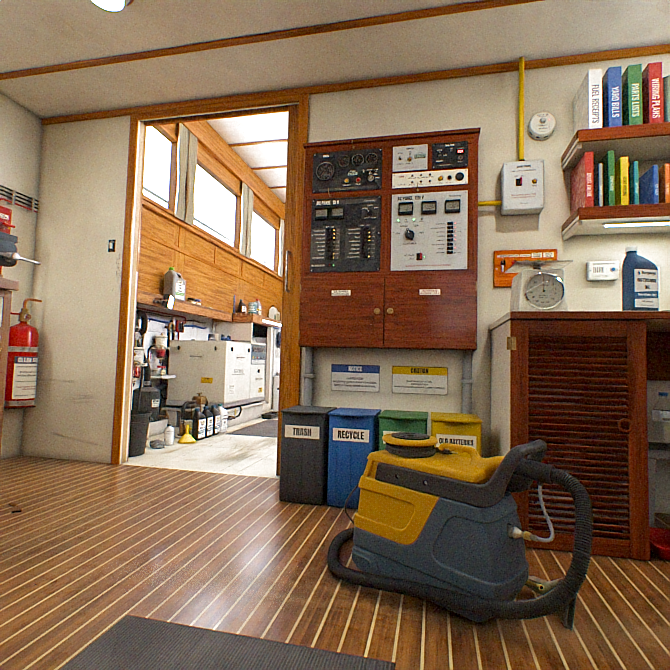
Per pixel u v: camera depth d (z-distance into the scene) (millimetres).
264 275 6095
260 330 6000
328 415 1873
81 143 2579
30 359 2394
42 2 1766
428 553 1066
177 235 4044
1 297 1811
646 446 1369
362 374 2116
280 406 2217
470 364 1966
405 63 2069
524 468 996
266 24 1851
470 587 987
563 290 1536
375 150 2064
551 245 1966
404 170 2026
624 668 862
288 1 1730
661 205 1668
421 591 1011
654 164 1895
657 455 1575
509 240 2008
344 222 2074
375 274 2029
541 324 1460
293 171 2285
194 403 3387
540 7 1726
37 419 2521
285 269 2211
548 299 1550
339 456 1780
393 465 1172
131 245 2457
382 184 2050
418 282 1964
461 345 1905
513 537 1015
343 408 1976
